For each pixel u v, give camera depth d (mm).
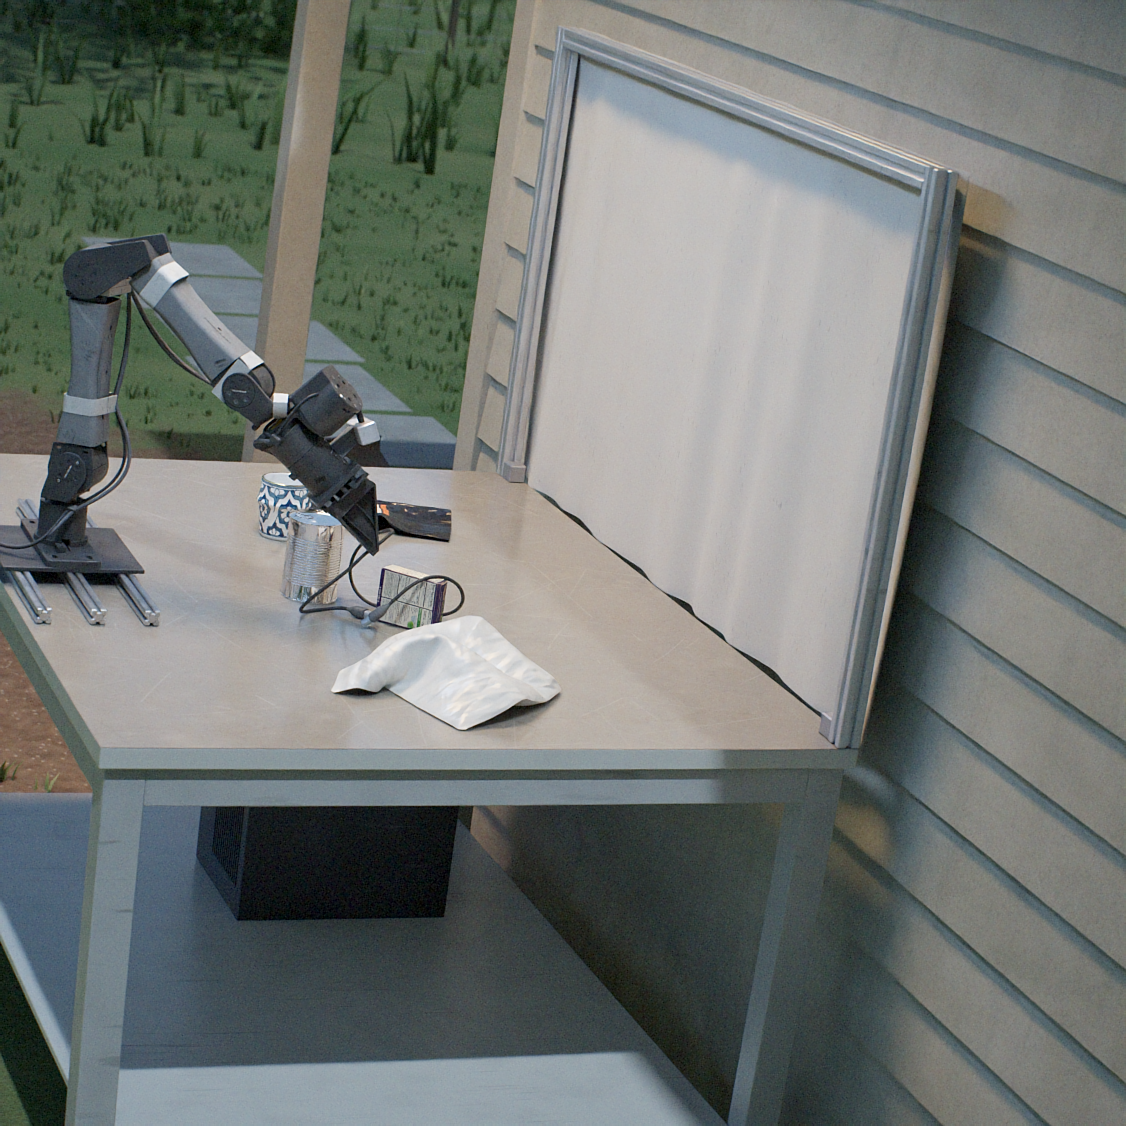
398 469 4594
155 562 3923
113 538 3912
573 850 4591
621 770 3476
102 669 3467
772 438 3835
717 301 3996
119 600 3738
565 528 4391
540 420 4575
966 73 3489
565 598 4033
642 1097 3797
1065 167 3280
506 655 3602
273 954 4073
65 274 3707
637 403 4242
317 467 3713
